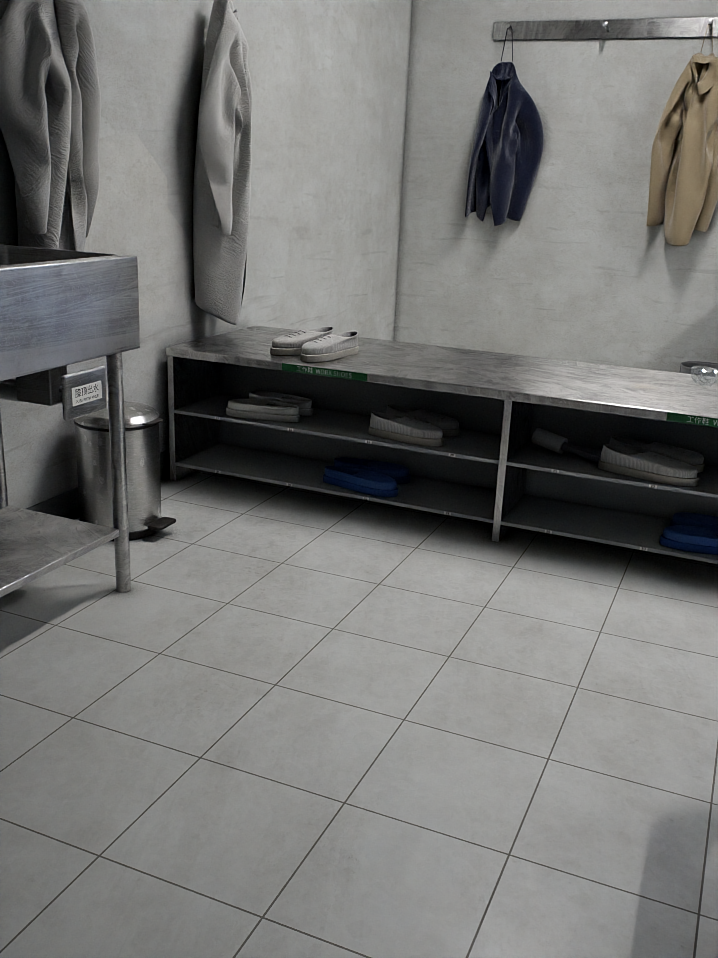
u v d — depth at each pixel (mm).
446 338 5140
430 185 4945
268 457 3411
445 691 2034
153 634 2227
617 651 2242
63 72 2341
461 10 4644
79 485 2774
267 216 3733
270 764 1756
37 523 2391
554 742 1865
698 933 1400
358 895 1446
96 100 2476
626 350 4774
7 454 2612
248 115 3164
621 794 1714
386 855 1534
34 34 2303
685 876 1516
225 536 2844
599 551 2853
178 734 1837
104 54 2712
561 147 4632
